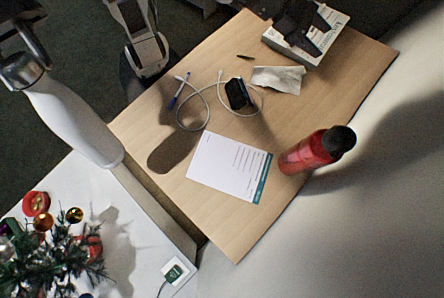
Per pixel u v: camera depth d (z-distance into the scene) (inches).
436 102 11.75
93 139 12.65
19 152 58.94
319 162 14.25
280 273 11.84
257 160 21.89
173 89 26.16
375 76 23.90
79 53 70.66
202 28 68.41
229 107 24.49
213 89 25.57
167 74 27.08
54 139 59.18
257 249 17.85
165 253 30.05
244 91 22.67
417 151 9.94
